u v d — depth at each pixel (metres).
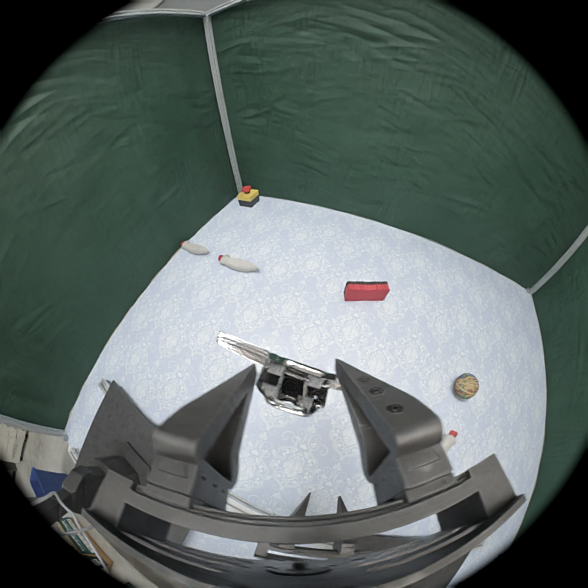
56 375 0.279
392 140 0.429
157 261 0.586
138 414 0.319
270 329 0.471
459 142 0.321
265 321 0.484
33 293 0.208
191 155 0.530
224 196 0.777
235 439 0.082
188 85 0.350
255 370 0.123
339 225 0.679
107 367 0.413
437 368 0.381
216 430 0.065
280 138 0.573
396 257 0.582
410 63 0.213
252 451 0.318
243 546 0.182
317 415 0.357
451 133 0.315
